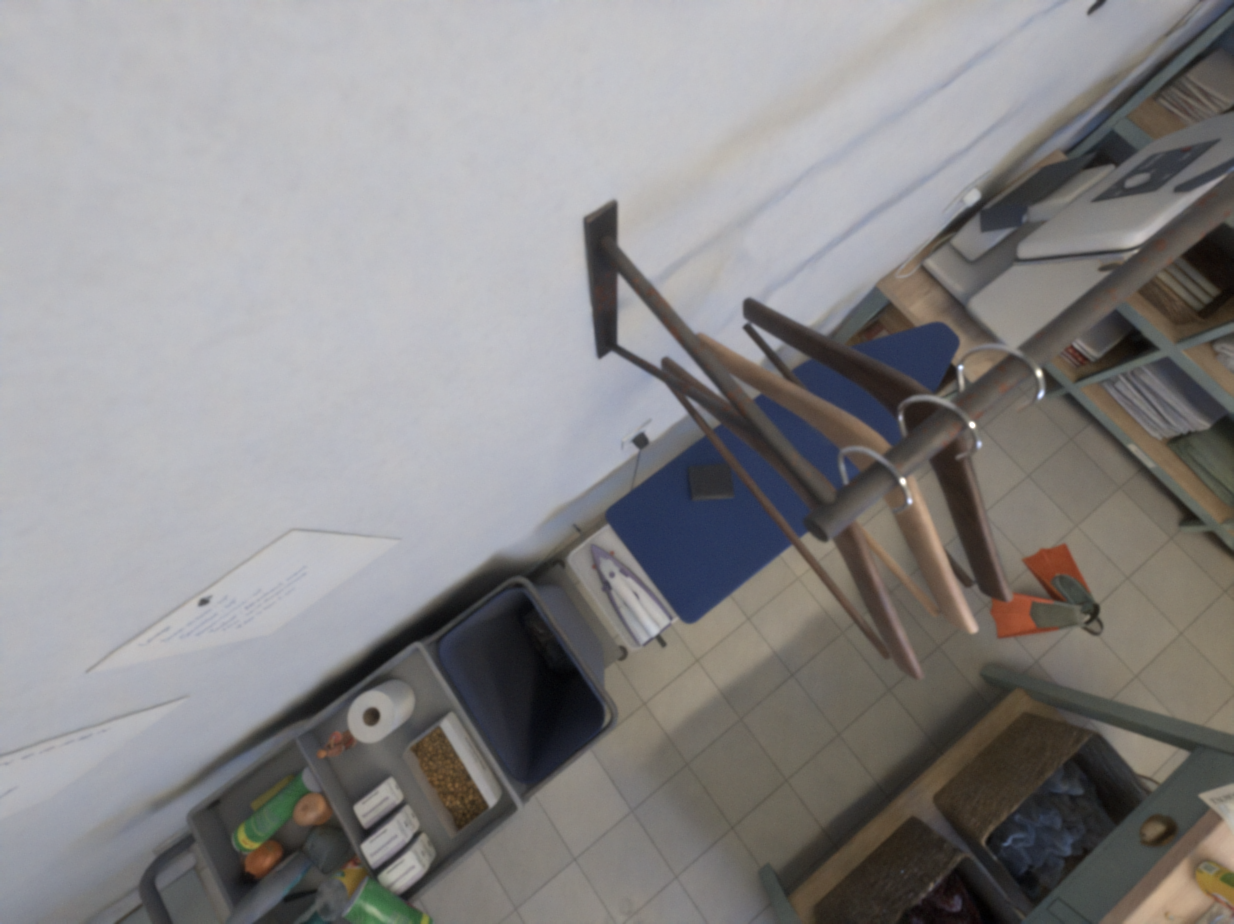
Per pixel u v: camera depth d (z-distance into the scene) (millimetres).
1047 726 1523
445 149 204
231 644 525
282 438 293
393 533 560
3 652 293
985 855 1404
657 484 1155
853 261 948
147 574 320
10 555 236
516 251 287
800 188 480
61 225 145
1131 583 1915
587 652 1277
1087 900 1036
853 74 364
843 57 337
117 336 182
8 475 201
